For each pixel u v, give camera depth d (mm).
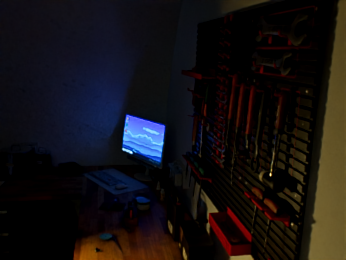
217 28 1779
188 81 2488
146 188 2848
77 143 3303
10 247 2688
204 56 2034
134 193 2739
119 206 2472
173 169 2610
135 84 3121
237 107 1529
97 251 1933
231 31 1563
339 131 925
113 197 2650
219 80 1756
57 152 3295
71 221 3179
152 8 2683
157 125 2850
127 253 1925
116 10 2644
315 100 992
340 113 920
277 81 1186
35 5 2550
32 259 2740
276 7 1186
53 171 3161
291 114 1114
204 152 2018
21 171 2946
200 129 2095
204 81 2007
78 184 2879
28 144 3186
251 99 1312
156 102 3269
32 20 2639
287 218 1104
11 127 3124
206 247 1735
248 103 1415
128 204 2302
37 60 2852
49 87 3000
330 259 967
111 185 2878
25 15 2599
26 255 2725
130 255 1907
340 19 917
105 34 2779
